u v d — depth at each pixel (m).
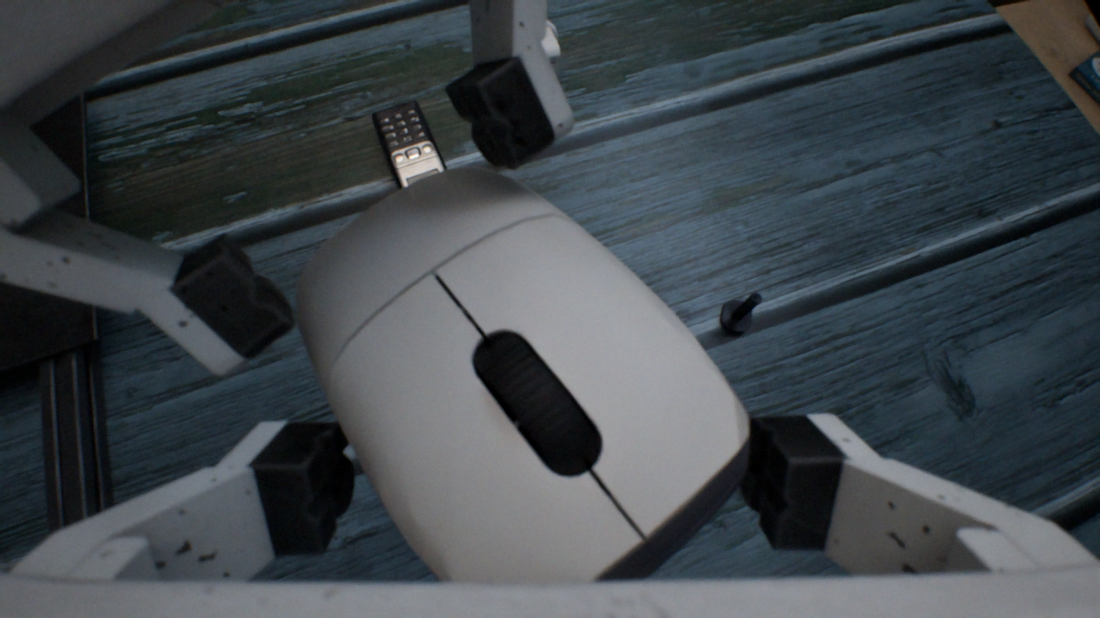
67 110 0.477
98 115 0.520
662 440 0.076
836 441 0.083
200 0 0.081
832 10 0.588
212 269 0.078
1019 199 0.505
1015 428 0.426
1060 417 0.430
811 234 0.486
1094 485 0.411
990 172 0.515
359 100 0.530
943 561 0.067
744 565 0.388
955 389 0.437
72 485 0.369
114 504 0.394
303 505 0.082
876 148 0.522
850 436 0.084
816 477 0.079
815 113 0.535
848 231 0.488
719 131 0.525
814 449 0.081
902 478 0.072
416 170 0.473
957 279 0.473
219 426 0.416
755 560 0.389
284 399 0.424
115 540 0.062
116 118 0.519
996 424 0.427
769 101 0.539
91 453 0.394
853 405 0.431
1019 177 0.514
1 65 0.053
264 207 0.486
